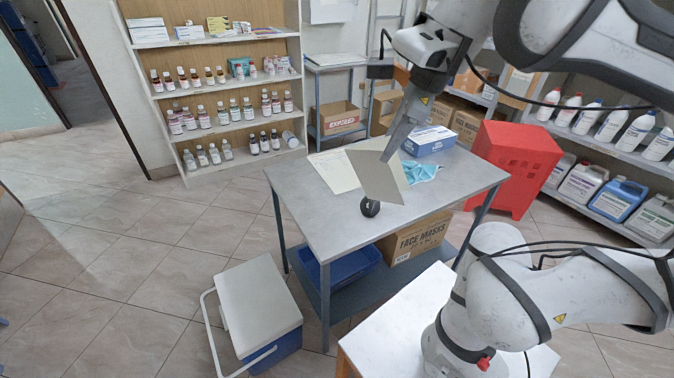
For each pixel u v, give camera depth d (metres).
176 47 1.882
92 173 2.384
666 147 1.527
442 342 0.623
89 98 3.763
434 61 0.358
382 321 0.767
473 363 0.591
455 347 0.593
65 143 2.785
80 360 1.244
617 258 0.396
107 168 2.447
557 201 2.179
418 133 1.282
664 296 0.354
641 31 0.230
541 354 0.706
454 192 1.046
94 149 2.701
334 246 0.830
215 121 2.194
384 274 1.378
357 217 0.930
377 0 2.329
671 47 0.229
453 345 0.595
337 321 1.189
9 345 1.289
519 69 0.288
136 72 1.868
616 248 0.387
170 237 1.825
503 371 0.610
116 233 1.847
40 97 2.740
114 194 2.165
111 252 1.721
